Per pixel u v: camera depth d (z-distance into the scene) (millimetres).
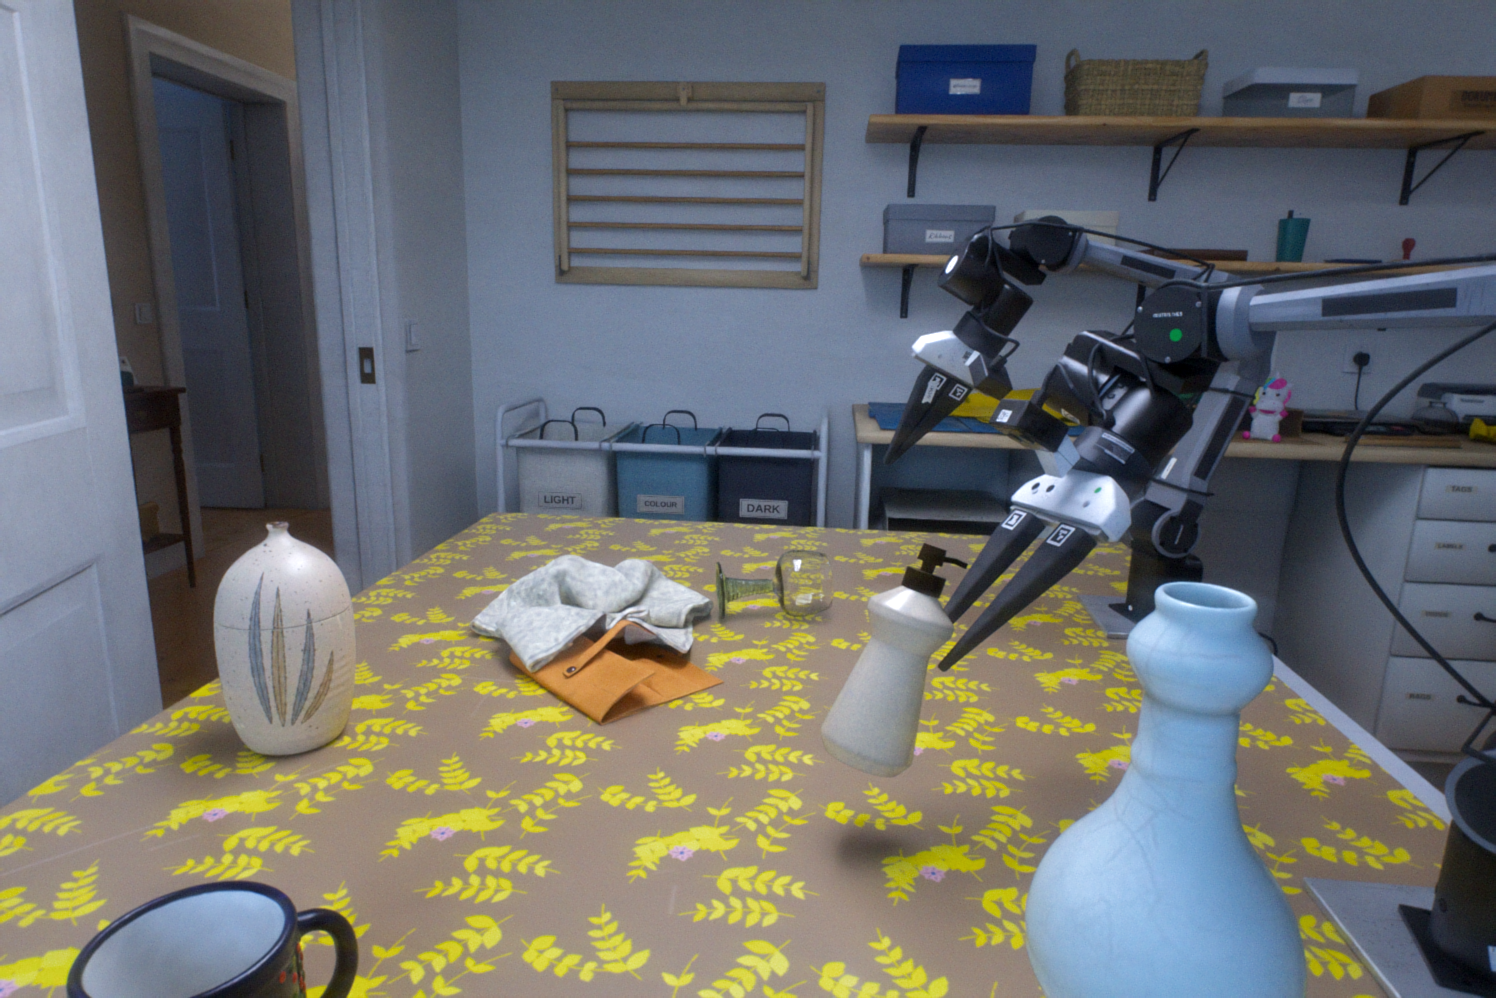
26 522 1119
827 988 548
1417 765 2314
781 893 635
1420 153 2476
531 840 690
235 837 684
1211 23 2452
